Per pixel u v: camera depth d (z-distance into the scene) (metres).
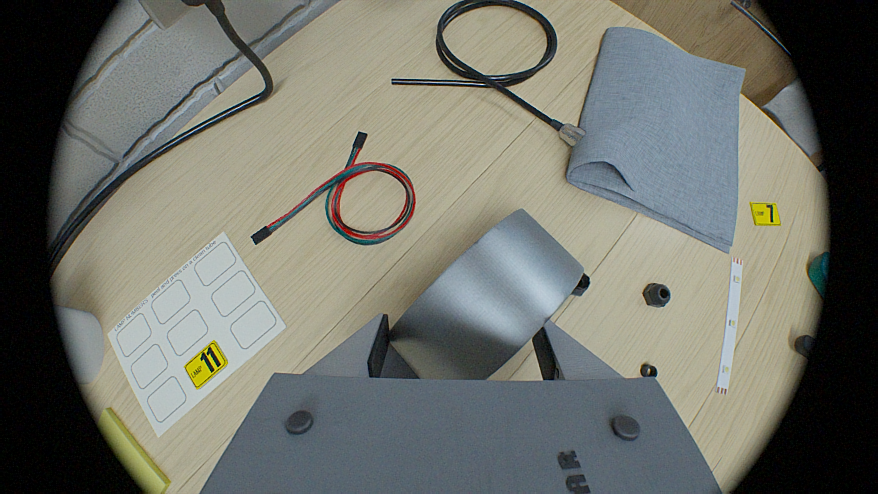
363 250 0.242
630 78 0.258
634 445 0.068
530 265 0.139
